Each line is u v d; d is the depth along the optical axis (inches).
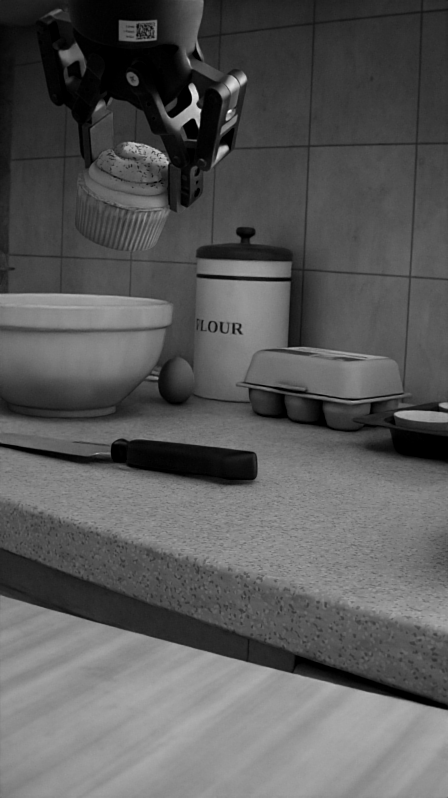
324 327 49.90
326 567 23.33
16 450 34.79
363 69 47.06
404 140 46.04
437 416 38.28
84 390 40.49
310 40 48.83
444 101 44.50
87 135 25.09
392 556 24.34
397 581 22.47
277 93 50.43
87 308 38.81
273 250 46.89
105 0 20.32
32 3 56.43
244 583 22.82
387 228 47.08
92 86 23.44
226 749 12.19
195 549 24.35
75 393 40.51
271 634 22.44
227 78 21.82
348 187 48.26
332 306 49.48
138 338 40.59
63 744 12.11
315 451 36.74
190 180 24.23
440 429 36.14
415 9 44.93
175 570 24.19
